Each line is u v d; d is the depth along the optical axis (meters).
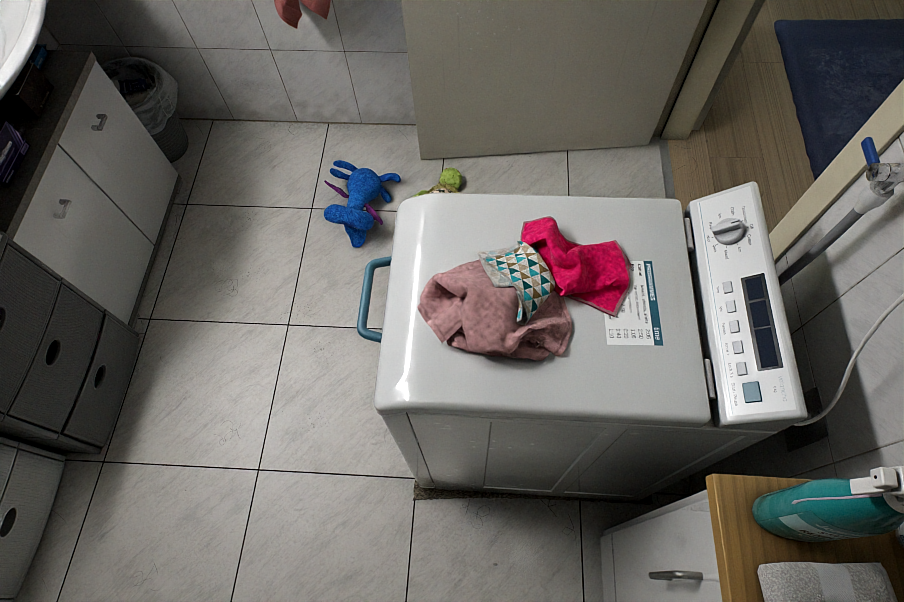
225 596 1.507
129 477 1.650
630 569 1.198
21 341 1.361
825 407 0.994
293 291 1.897
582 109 1.926
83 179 1.597
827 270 1.004
